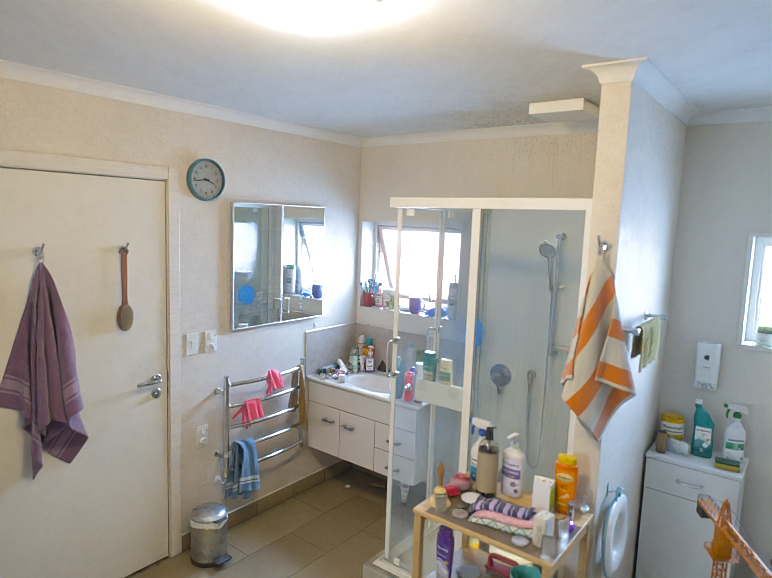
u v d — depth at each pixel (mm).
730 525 1992
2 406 2304
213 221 3020
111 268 2610
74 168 2423
